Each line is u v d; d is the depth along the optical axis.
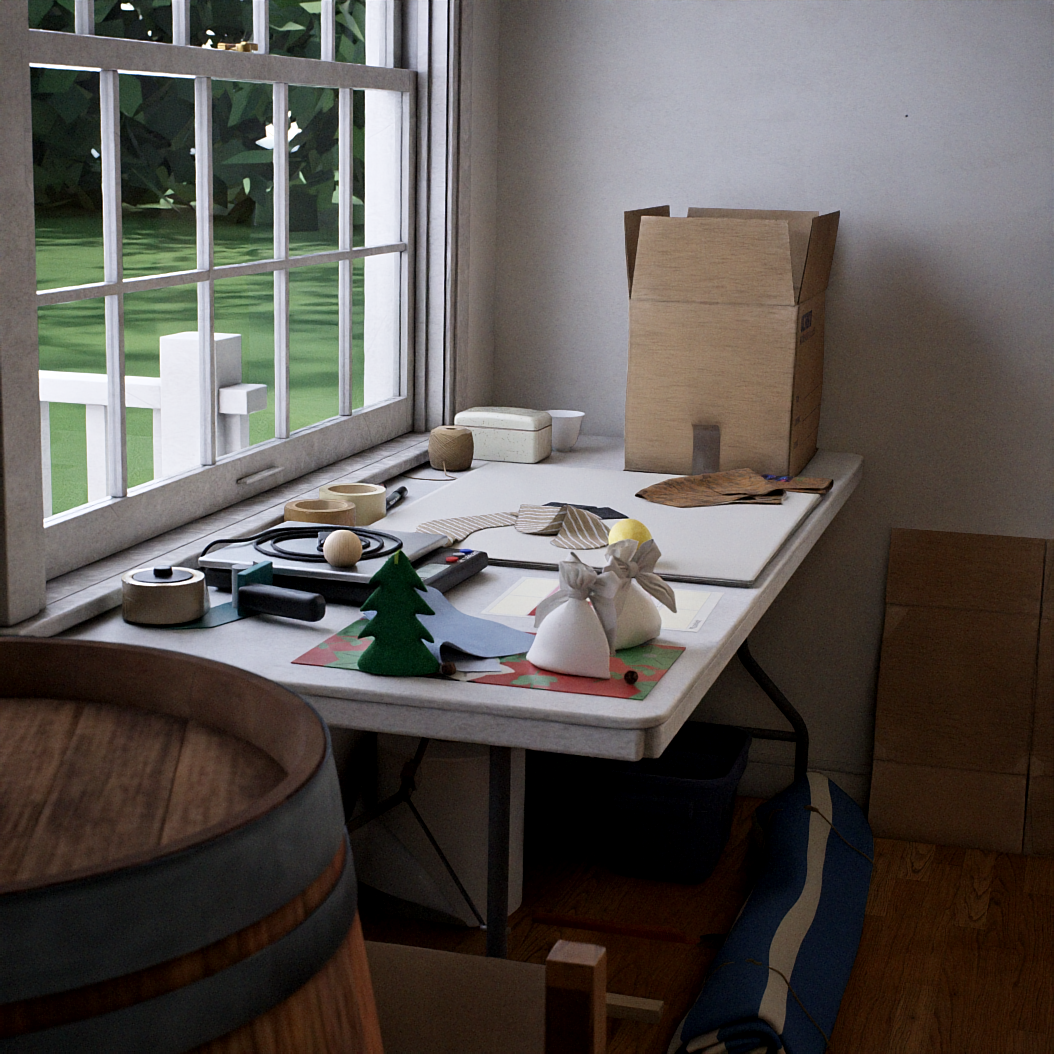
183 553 2.577
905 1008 2.997
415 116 3.536
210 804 1.216
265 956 1.089
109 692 1.438
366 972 1.257
